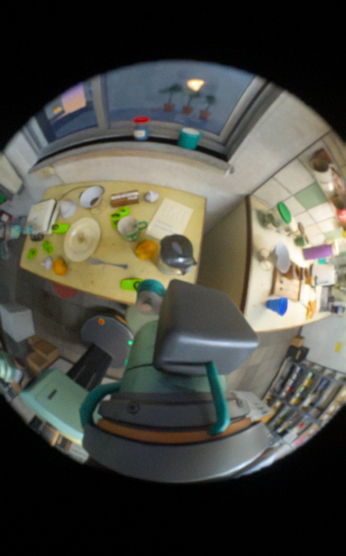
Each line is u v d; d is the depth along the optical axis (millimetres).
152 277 498
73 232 434
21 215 631
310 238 514
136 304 105
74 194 446
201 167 381
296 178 225
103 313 962
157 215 513
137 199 469
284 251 363
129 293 478
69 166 311
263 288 420
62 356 922
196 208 555
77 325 1040
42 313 929
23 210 544
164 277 507
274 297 432
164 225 516
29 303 873
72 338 1006
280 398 1012
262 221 426
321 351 877
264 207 462
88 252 441
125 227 469
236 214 571
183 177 460
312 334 1289
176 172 434
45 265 366
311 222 384
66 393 180
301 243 442
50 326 943
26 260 362
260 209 454
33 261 378
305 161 129
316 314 549
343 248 318
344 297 574
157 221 512
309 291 515
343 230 185
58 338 955
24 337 598
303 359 1151
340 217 146
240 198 504
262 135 147
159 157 354
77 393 223
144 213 509
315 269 468
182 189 546
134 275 486
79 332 1037
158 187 530
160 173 449
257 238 432
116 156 333
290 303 457
